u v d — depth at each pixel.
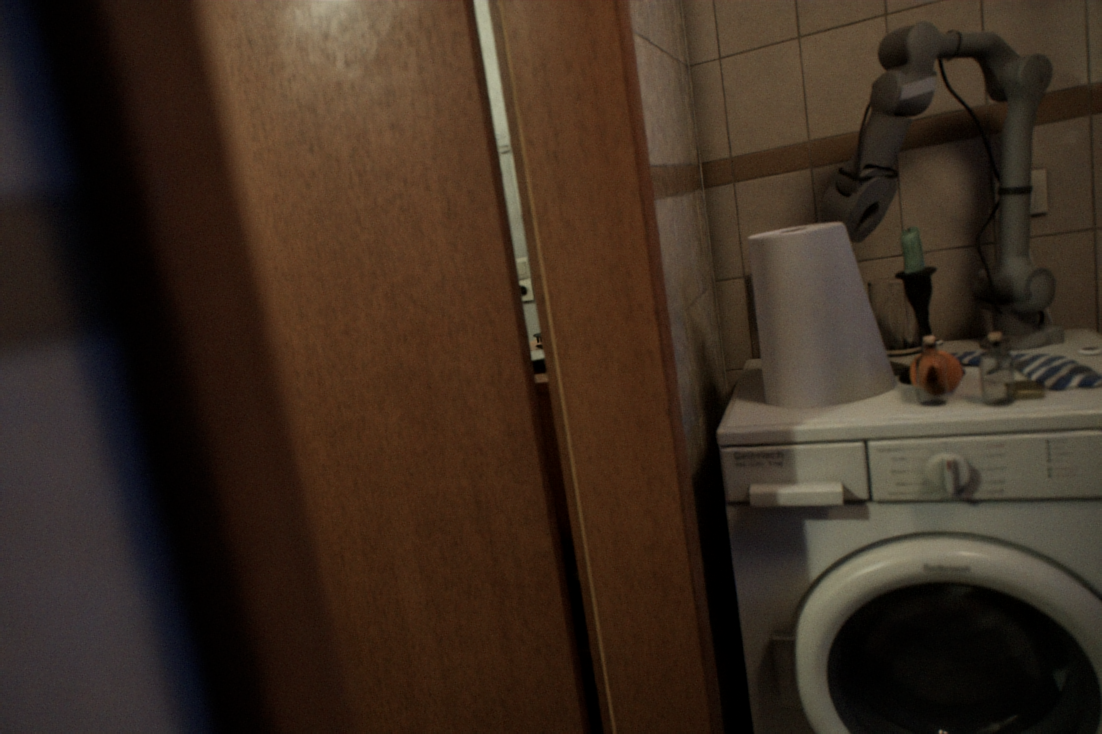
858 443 1.211
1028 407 1.125
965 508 1.173
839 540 1.260
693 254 1.590
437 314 1.248
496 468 1.265
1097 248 1.497
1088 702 1.139
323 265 1.326
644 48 1.318
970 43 1.331
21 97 0.289
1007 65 1.370
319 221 1.309
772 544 1.307
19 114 0.287
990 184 1.545
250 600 0.331
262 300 0.356
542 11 1.089
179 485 0.327
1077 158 1.479
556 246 1.157
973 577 1.148
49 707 0.280
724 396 1.816
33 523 0.280
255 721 0.341
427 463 1.324
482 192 1.165
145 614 0.320
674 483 1.165
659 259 1.137
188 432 0.317
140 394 0.324
